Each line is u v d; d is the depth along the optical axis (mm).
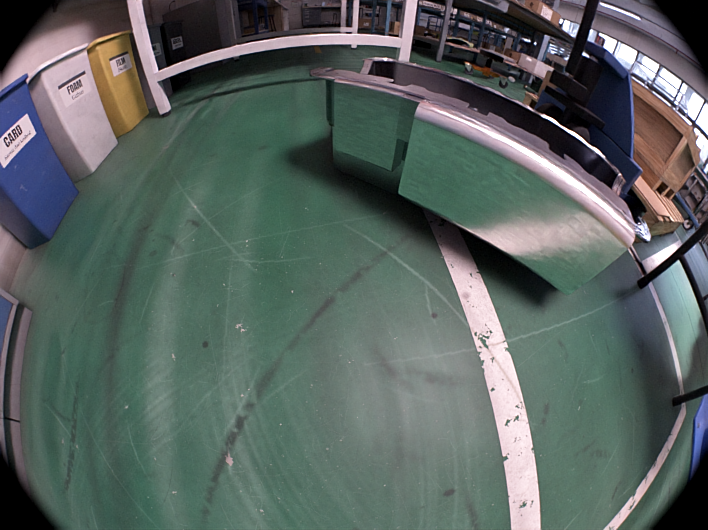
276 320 277
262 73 976
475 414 219
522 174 201
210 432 194
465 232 367
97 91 388
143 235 341
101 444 139
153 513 107
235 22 1350
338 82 261
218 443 189
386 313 288
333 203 387
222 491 155
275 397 227
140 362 224
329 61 1125
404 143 317
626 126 313
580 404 205
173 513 118
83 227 353
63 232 344
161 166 468
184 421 195
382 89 241
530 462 173
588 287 317
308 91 729
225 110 653
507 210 244
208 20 975
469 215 286
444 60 1609
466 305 296
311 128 541
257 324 272
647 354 224
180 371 228
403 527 144
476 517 142
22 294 217
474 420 215
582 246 198
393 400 232
